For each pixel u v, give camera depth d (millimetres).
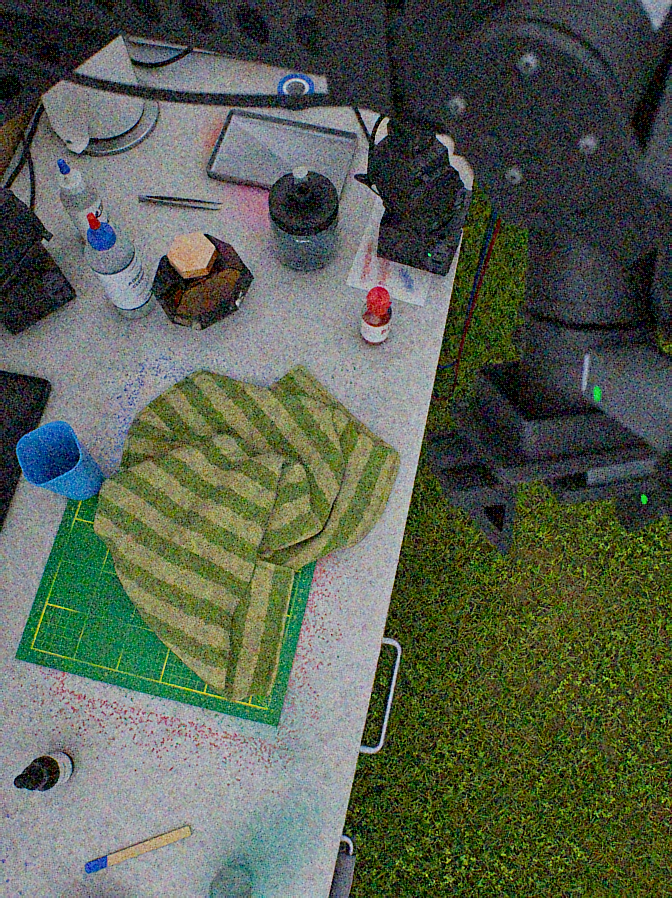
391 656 1456
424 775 1386
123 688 725
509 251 1753
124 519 735
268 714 713
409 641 1458
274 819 684
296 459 789
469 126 214
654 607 1482
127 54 875
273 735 710
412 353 844
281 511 749
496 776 1372
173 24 266
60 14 297
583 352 273
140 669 728
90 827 682
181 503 757
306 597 751
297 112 962
